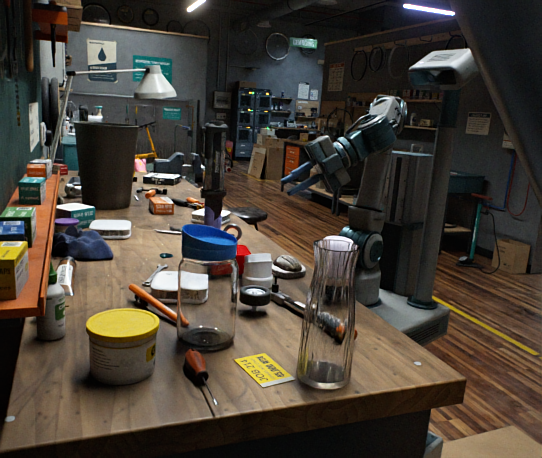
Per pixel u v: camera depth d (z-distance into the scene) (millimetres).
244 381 740
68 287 1035
